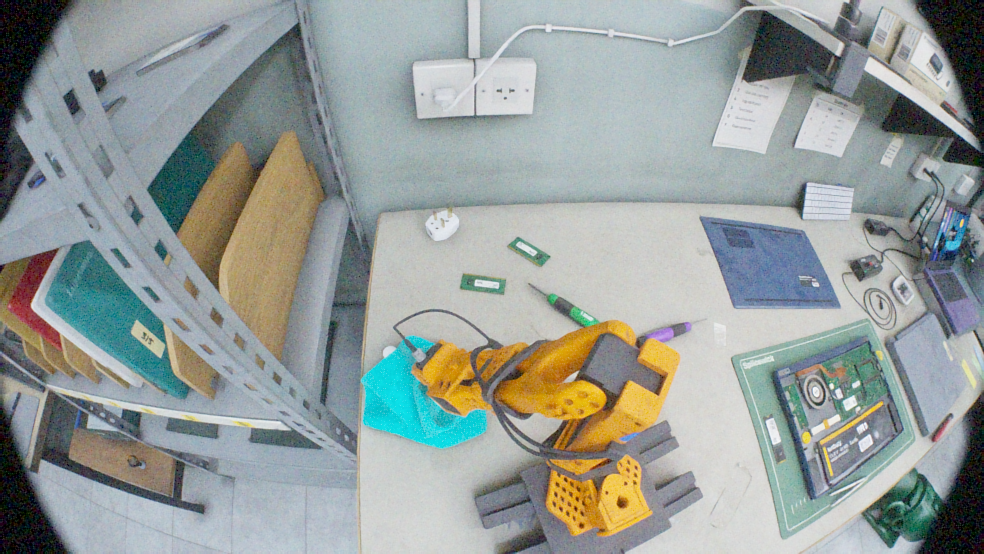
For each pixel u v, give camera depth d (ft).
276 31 1.025
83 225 0.416
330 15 1.318
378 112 1.772
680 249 2.141
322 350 1.556
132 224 0.491
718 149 2.087
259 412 1.305
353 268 2.716
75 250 0.776
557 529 1.137
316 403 1.388
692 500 1.183
